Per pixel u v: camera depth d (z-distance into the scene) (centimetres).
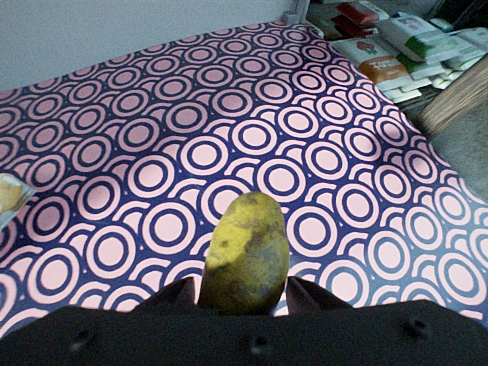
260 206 12.4
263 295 9.9
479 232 39.8
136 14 50.8
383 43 145.9
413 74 135.8
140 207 38.7
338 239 38.1
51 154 42.6
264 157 44.7
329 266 35.9
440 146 166.7
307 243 37.6
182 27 60.0
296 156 45.3
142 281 33.2
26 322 29.0
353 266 36.0
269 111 50.4
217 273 10.4
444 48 128.1
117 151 43.7
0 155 41.8
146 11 51.3
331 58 62.6
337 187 42.7
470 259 37.2
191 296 10.4
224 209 39.5
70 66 53.5
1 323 28.8
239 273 10.2
